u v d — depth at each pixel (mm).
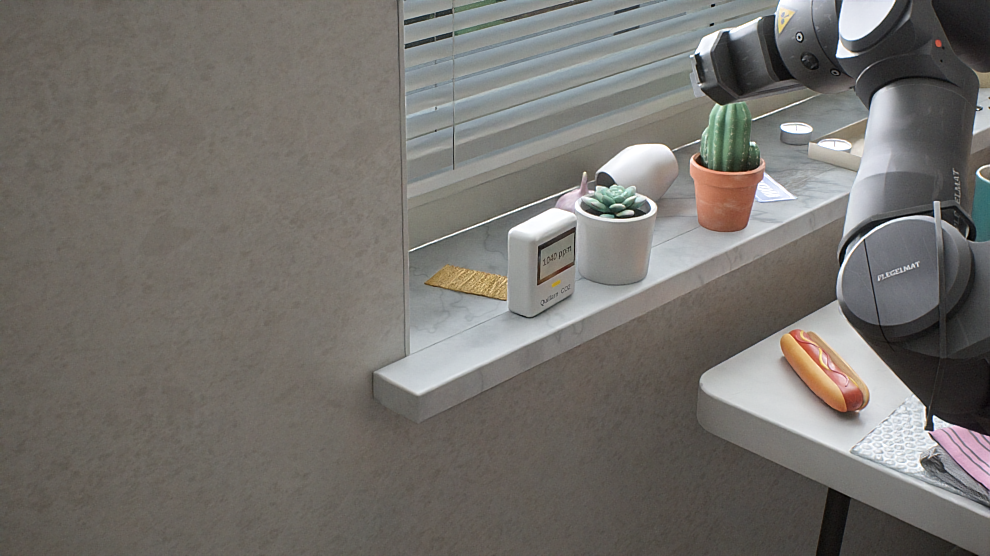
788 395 1486
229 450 1183
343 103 1157
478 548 1466
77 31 971
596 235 1416
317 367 1226
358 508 1317
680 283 1475
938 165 892
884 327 810
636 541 1682
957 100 917
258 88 1092
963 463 1325
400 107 1203
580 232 1432
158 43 1018
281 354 1192
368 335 1258
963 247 808
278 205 1141
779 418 1444
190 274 1100
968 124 920
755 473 1838
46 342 1027
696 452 1718
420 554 1402
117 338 1070
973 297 798
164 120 1041
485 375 1295
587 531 1601
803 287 1781
